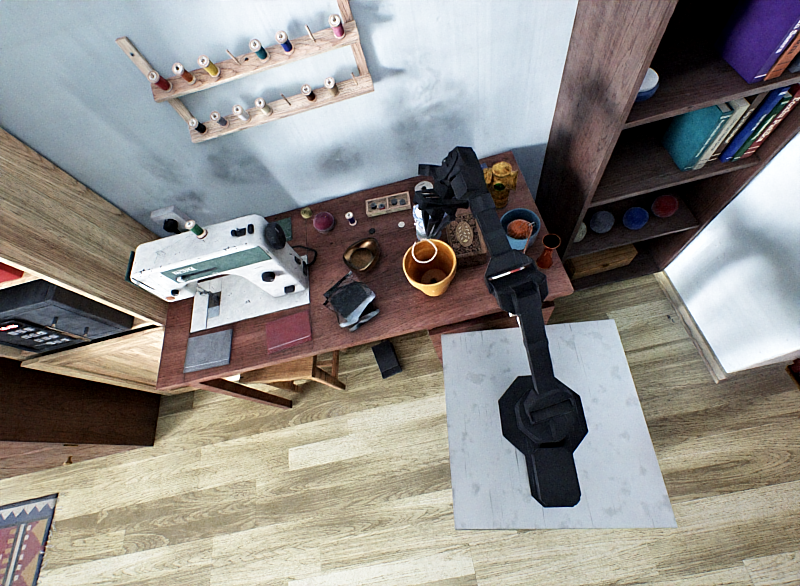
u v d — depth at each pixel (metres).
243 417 1.739
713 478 1.319
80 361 1.274
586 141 0.943
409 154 1.152
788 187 1.007
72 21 0.702
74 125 0.877
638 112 0.818
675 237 1.463
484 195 0.730
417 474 1.498
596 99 0.849
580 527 0.778
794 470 1.289
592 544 1.298
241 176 1.105
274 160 1.076
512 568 1.308
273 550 1.469
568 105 0.992
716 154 1.017
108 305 1.016
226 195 1.161
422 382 1.661
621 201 1.416
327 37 0.780
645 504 0.776
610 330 0.948
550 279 0.976
